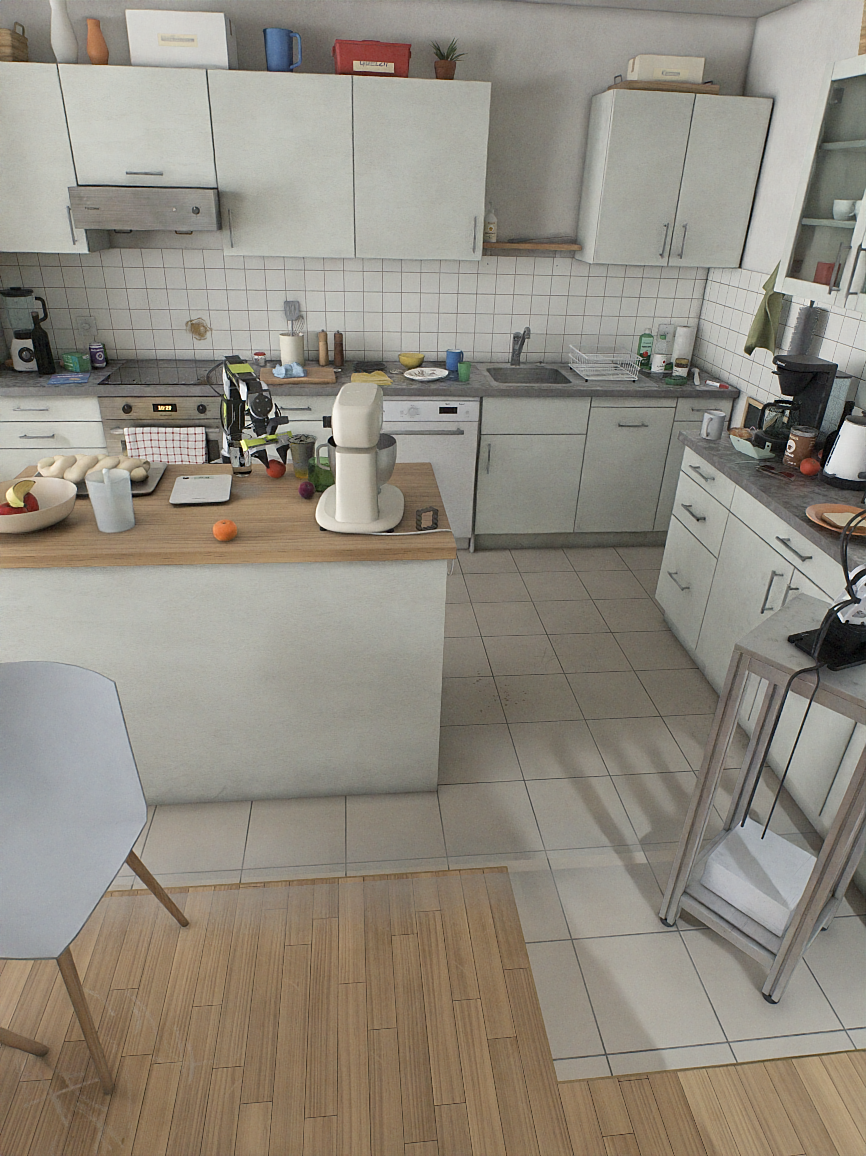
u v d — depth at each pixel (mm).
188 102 3044
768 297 3142
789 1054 1687
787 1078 1640
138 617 1980
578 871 2135
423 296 3839
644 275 3902
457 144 3222
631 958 1894
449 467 3698
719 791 2440
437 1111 1563
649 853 2201
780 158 3252
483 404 3571
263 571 1952
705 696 2904
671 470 3847
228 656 2070
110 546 1881
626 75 3455
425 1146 1503
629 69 3362
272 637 2054
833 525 2119
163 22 2946
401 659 2136
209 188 3505
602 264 3853
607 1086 1617
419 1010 1758
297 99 3079
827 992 1824
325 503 2083
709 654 2845
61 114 3016
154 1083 1593
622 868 2149
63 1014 1719
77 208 3069
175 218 3127
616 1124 1549
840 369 2884
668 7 3266
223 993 1779
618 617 3426
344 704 2194
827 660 1487
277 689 2142
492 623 3345
